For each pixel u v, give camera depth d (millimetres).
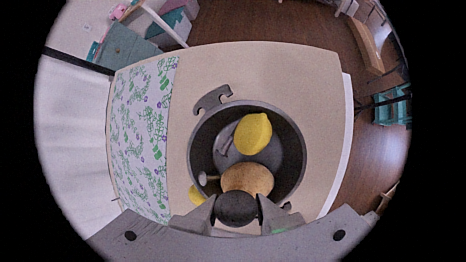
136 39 664
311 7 773
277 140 183
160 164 256
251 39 959
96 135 341
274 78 203
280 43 204
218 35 1065
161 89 276
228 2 1096
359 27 429
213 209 66
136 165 288
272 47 208
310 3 774
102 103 386
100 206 227
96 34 474
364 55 501
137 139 291
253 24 968
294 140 143
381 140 372
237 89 221
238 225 51
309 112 178
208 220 53
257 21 959
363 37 426
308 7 786
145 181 272
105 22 508
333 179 140
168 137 257
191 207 223
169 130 258
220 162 207
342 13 601
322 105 170
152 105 280
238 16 1027
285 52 200
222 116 184
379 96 365
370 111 508
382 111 366
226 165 204
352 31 568
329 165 150
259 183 131
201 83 245
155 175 259
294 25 841
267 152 186
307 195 155
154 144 266
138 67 328
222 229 192
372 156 420
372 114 491
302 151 123
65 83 147
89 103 309
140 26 967
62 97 141
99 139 354
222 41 1042
